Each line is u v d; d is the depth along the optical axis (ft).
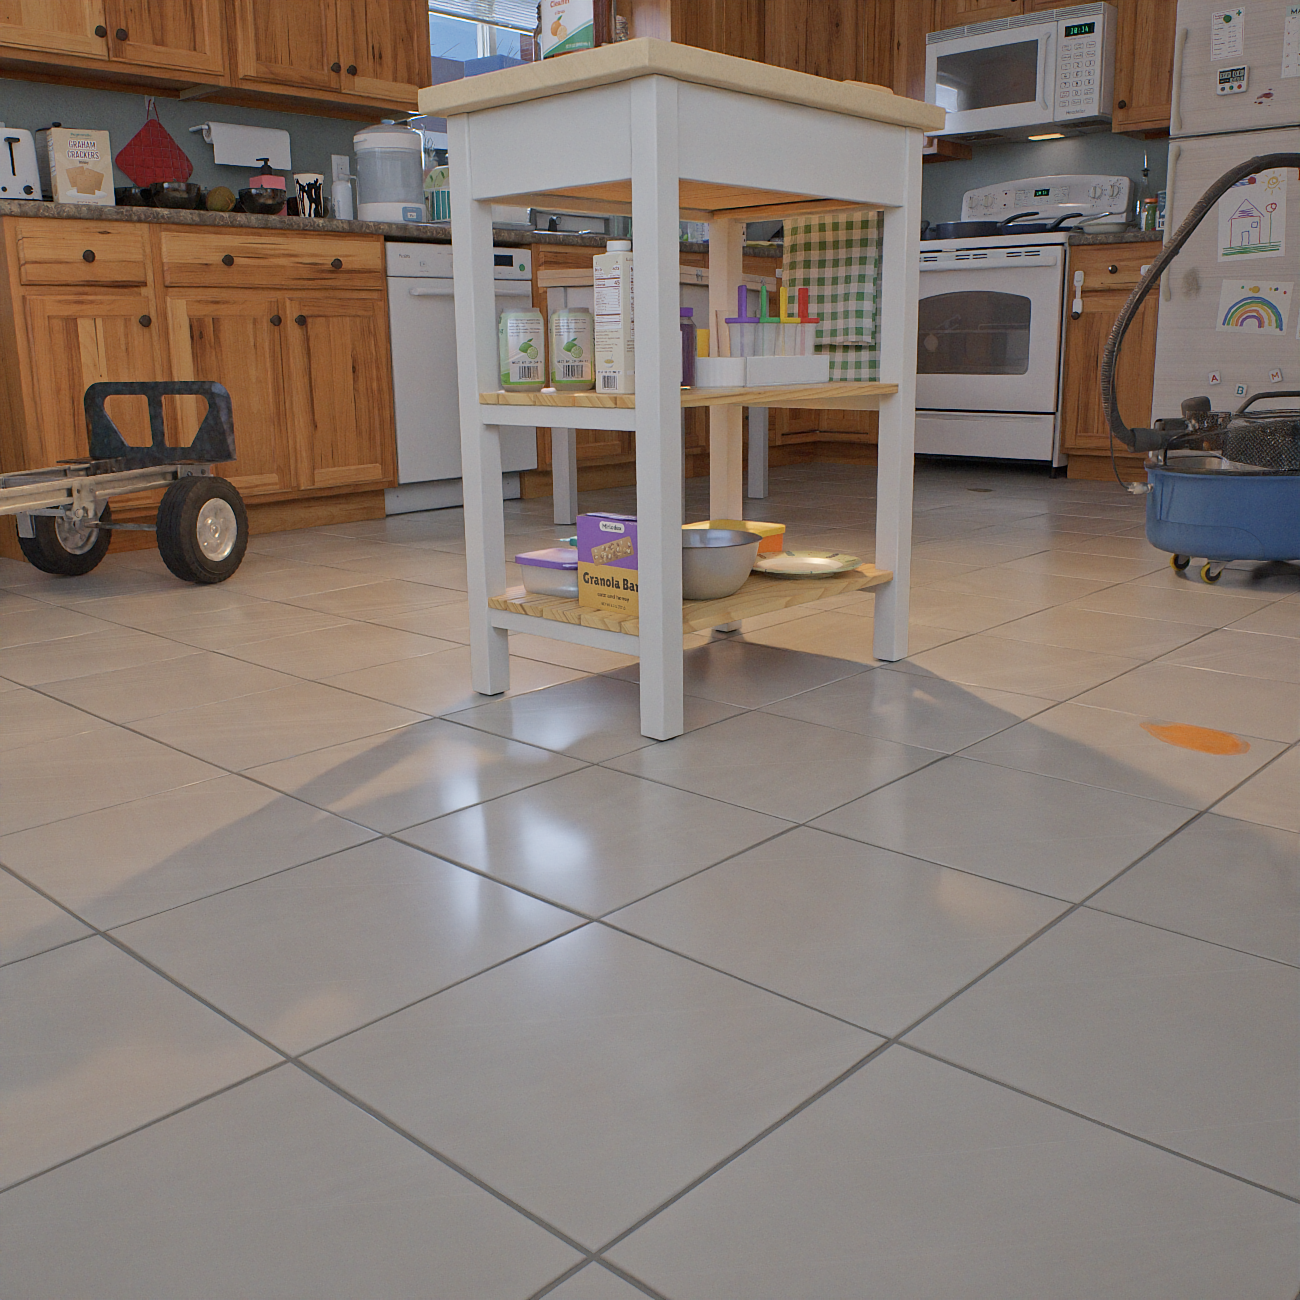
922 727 6.021
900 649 7.224
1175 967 3.685
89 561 10.502
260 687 6.909
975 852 4.544
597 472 15.948
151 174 12.971
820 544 11.448
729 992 3.593
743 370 6.323
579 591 6.258
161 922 4.077
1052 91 16.085
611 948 3.867
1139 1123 2.952
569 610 6.170
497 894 4.267
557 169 5.660
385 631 8.224
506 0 16.051
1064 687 6.667
